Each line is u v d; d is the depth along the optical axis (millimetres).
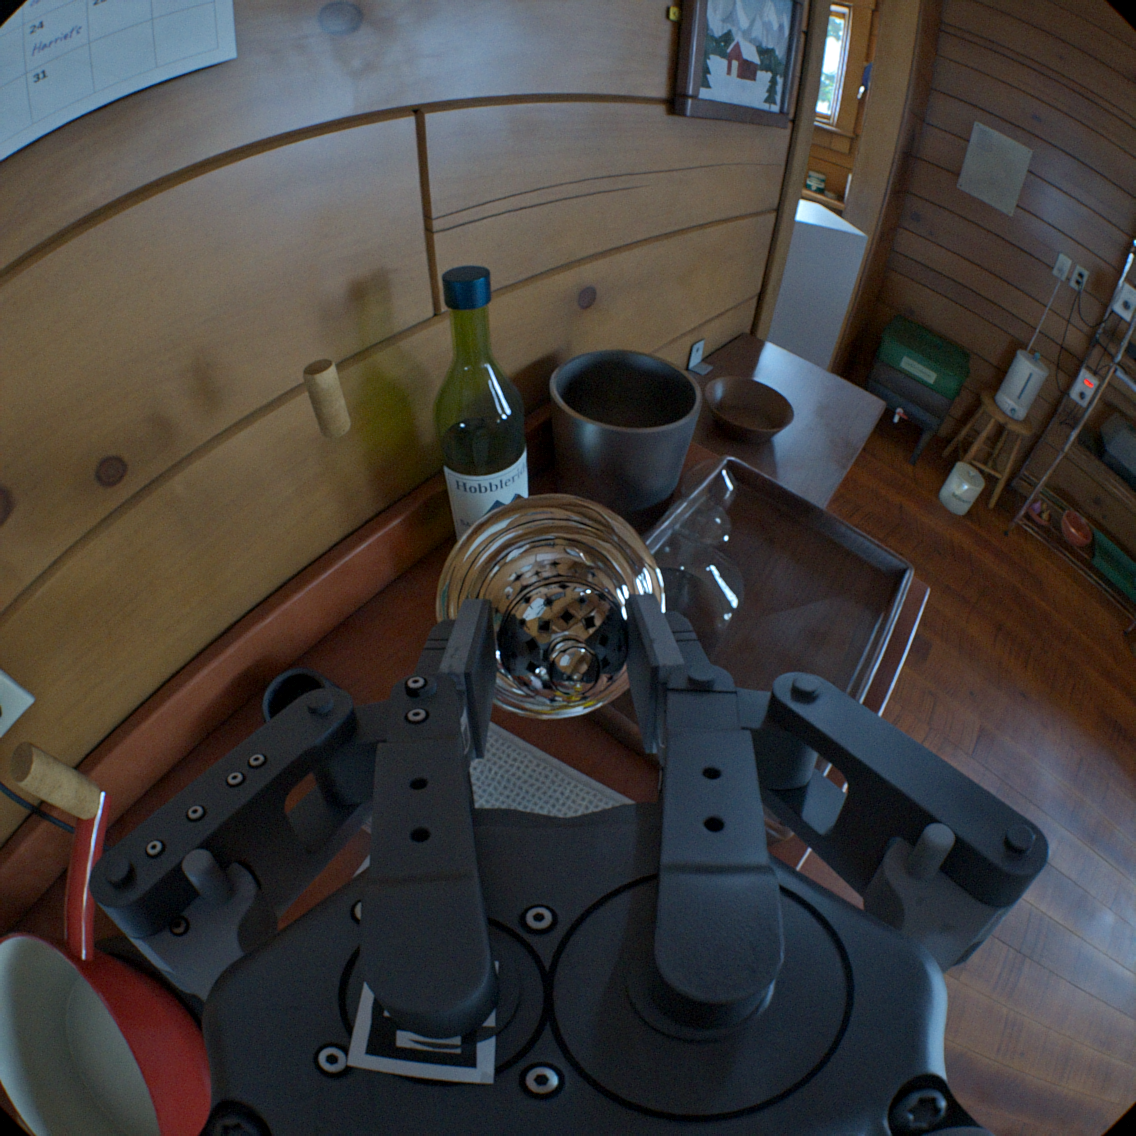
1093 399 1233
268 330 306
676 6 336
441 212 354
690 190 573
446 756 68
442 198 345
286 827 70
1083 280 1239
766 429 755
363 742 85
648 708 104
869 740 73
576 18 290
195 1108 128
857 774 70
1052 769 1185
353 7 181
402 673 475
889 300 2048
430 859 52
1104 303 1215
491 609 134
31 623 240
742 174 637
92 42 79
